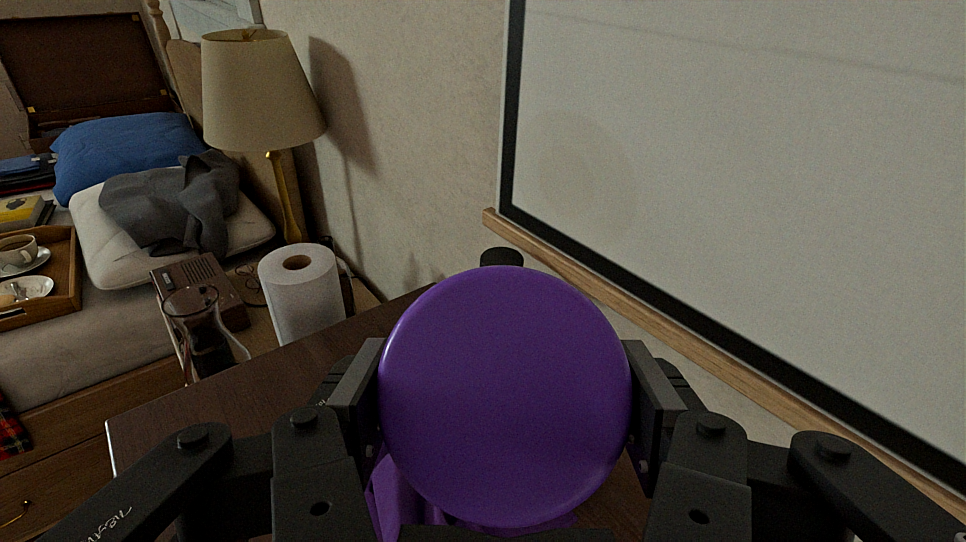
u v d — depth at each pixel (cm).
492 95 57.6
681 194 40.3
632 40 39.1
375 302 108.0
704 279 41.4
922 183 27.8
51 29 225.8
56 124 215.5
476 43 56.6
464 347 11.2
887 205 29.4
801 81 30.8
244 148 89.1
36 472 117.1
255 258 135.5
